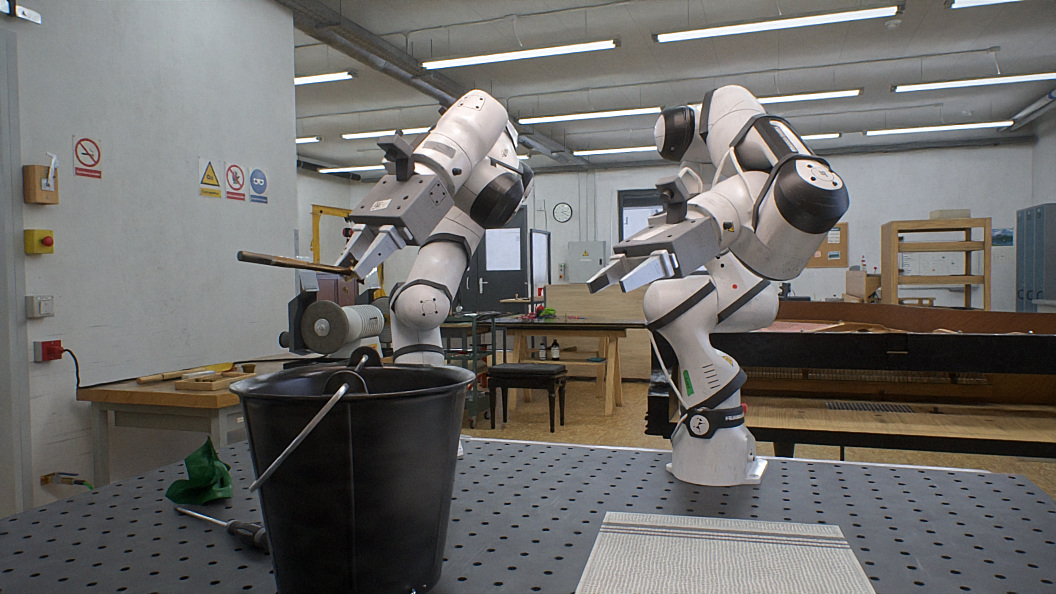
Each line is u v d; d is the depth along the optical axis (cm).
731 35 562.9
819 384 269.3
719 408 135.2
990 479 136.1
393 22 523.7
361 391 80.2
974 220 502.1
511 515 119.5
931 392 257.4
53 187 275.9
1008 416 231.9
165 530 114.7
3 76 264.6
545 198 1108.8
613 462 152.2
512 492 132.2
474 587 92.1
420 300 147.7
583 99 762.6
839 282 979.0
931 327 305.0
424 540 88.6
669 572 95.2
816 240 99.7
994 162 915.8
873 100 785.2
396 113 815.8
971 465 447.1
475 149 106.0
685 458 138.4
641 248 97.6
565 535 110.0
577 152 947.2
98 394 277.2
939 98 780.3
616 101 773.5
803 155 100.5
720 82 701.9
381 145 98.7
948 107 824.4
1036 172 887.4
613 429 564.7
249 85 389.1
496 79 680.0
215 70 365.5
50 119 282.1
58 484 284.9
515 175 124.1
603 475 142.5
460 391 91.0
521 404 679.3
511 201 113.8
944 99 785.2
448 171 101.7
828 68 658.5
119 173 311.8
